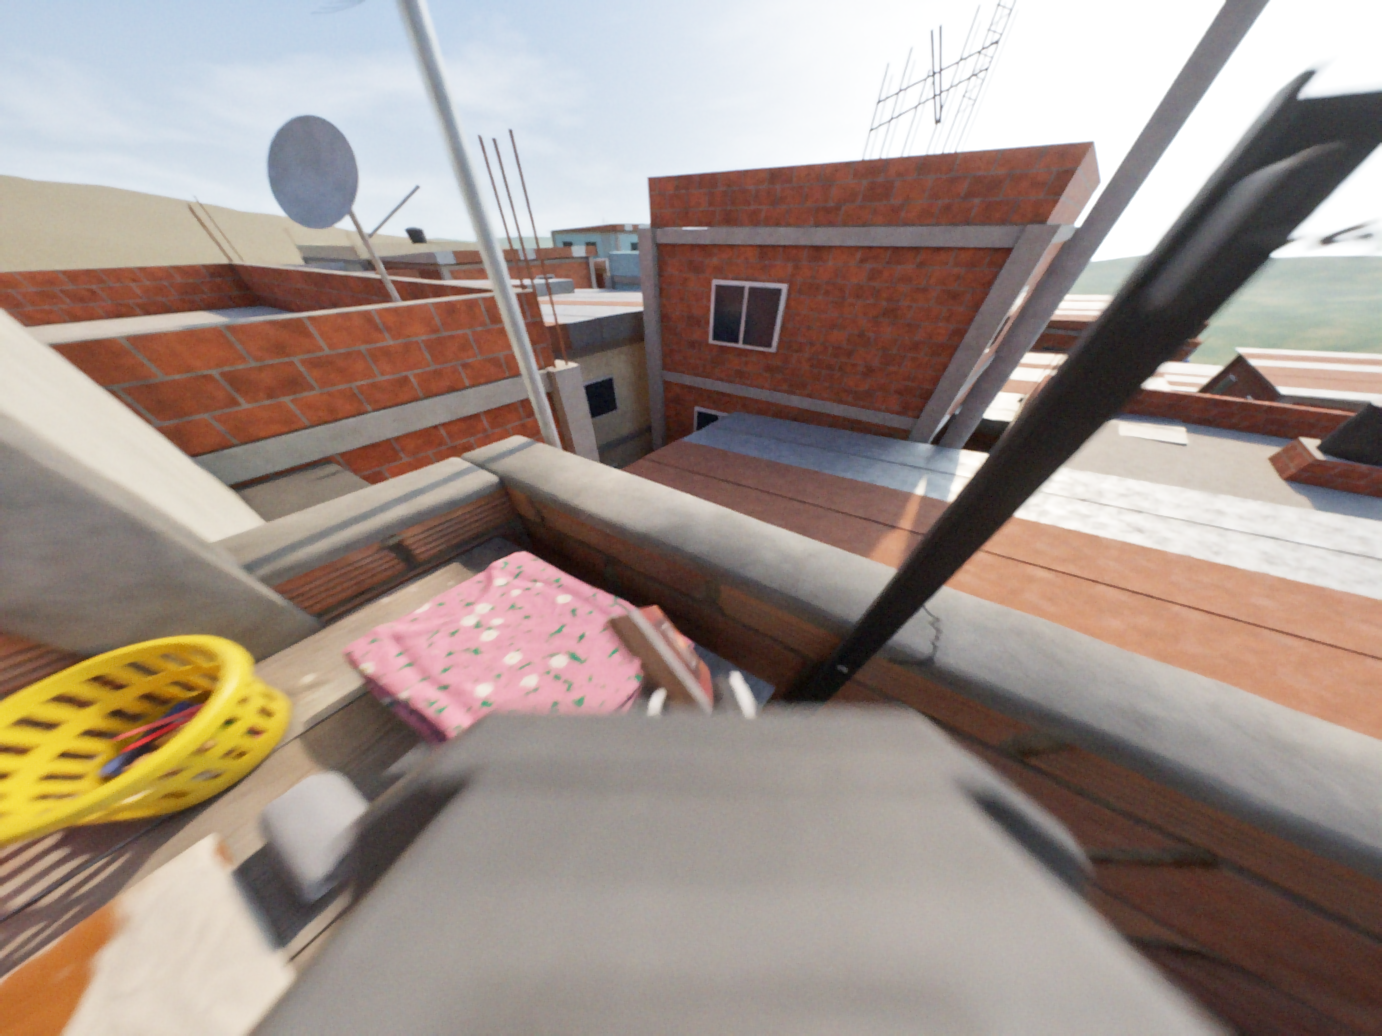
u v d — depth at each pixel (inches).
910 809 2.33
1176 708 11.94
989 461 6.75
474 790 2.45
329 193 74.64
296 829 11.73
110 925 11.08
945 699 14.35
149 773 11.10
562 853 1.98
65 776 14.57
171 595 14.95
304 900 11.83
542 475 23.51
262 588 17.20
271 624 18.14
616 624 5.35
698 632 23.40
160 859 12.62
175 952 10.85
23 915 11.60
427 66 14.60
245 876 12.28
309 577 18.79
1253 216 2.90
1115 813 13.42
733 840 2.07
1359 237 2.99
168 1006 10.09
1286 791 10.17
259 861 12.57
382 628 16.35
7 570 11.85
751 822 2.21
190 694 17.13
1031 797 15.46
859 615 14.87
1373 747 11.02
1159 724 11.55
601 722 3.20
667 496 21.59
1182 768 10.71
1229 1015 18.57
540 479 23.14
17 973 10.41
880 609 12.74
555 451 26.07
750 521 19.70
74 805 10.32
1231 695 12.26
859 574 16.64
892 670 15.12
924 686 14.63
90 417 28.07
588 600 17.71
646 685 5.25
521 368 23.95
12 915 11.68
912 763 2.67
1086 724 11.63
